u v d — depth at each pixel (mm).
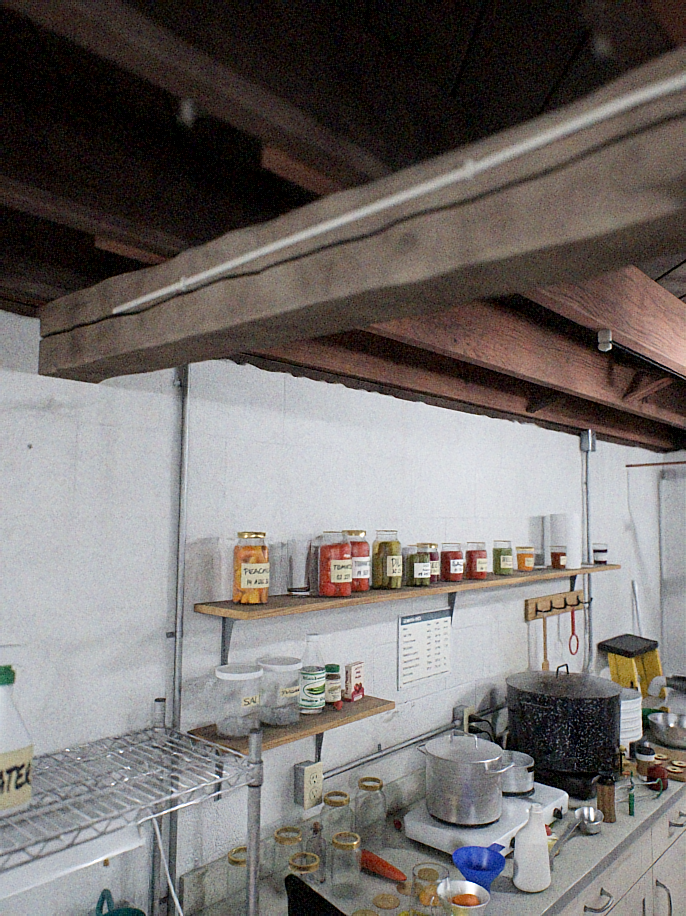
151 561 1639
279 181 1317
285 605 1704
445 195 796
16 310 1449
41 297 1417
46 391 1469
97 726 1521
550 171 718
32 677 1423
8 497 1403
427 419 2499
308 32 811
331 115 835
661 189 637
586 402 3483
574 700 2359
